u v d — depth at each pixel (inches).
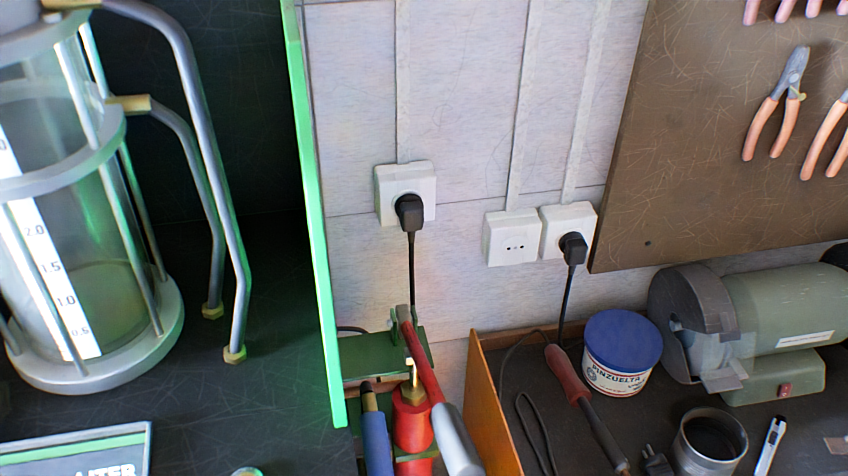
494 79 34.19
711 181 39.58
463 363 48.38
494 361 45.86
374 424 33.59
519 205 39.90
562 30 33.19
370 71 32.61
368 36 31.48
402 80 32.90
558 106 35.97
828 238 44.98
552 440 41.74
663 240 42.00
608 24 33.47
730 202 41.00
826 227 44.23
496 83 34.36
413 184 35.49
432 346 46.53
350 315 43.04
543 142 37.28
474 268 42.51
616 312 44.70
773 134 38.18
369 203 37.64
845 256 43.70
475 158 37.08
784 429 42.19
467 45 32.73
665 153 37.53
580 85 35.40
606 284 45.91
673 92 35.01
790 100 36.06
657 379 45.03
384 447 33.26
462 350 47.43
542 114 36.09
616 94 36.19
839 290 40.95
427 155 36.34
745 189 40.54
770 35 33.93
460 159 36.93
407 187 35.54
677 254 43.09
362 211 37.90
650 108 35.37
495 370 45.34
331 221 37.96
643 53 33.18
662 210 40.32
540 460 40.52
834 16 33.95
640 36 33.20
